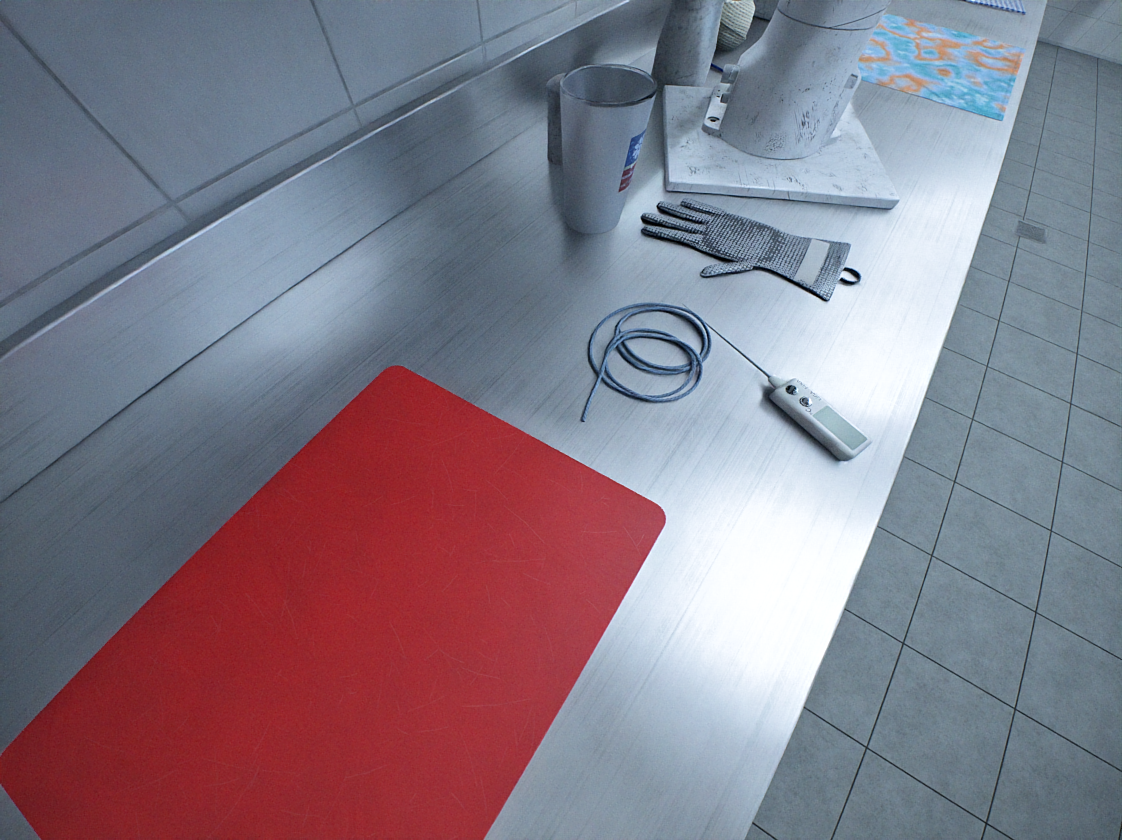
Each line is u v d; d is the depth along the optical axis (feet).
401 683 0.804
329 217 1.352
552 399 1.174
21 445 0.997
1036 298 5.214
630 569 0.908
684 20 1.793
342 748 0.752
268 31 0.964
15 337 0.897
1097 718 3.028
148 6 0.775
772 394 1.146
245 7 0.900
